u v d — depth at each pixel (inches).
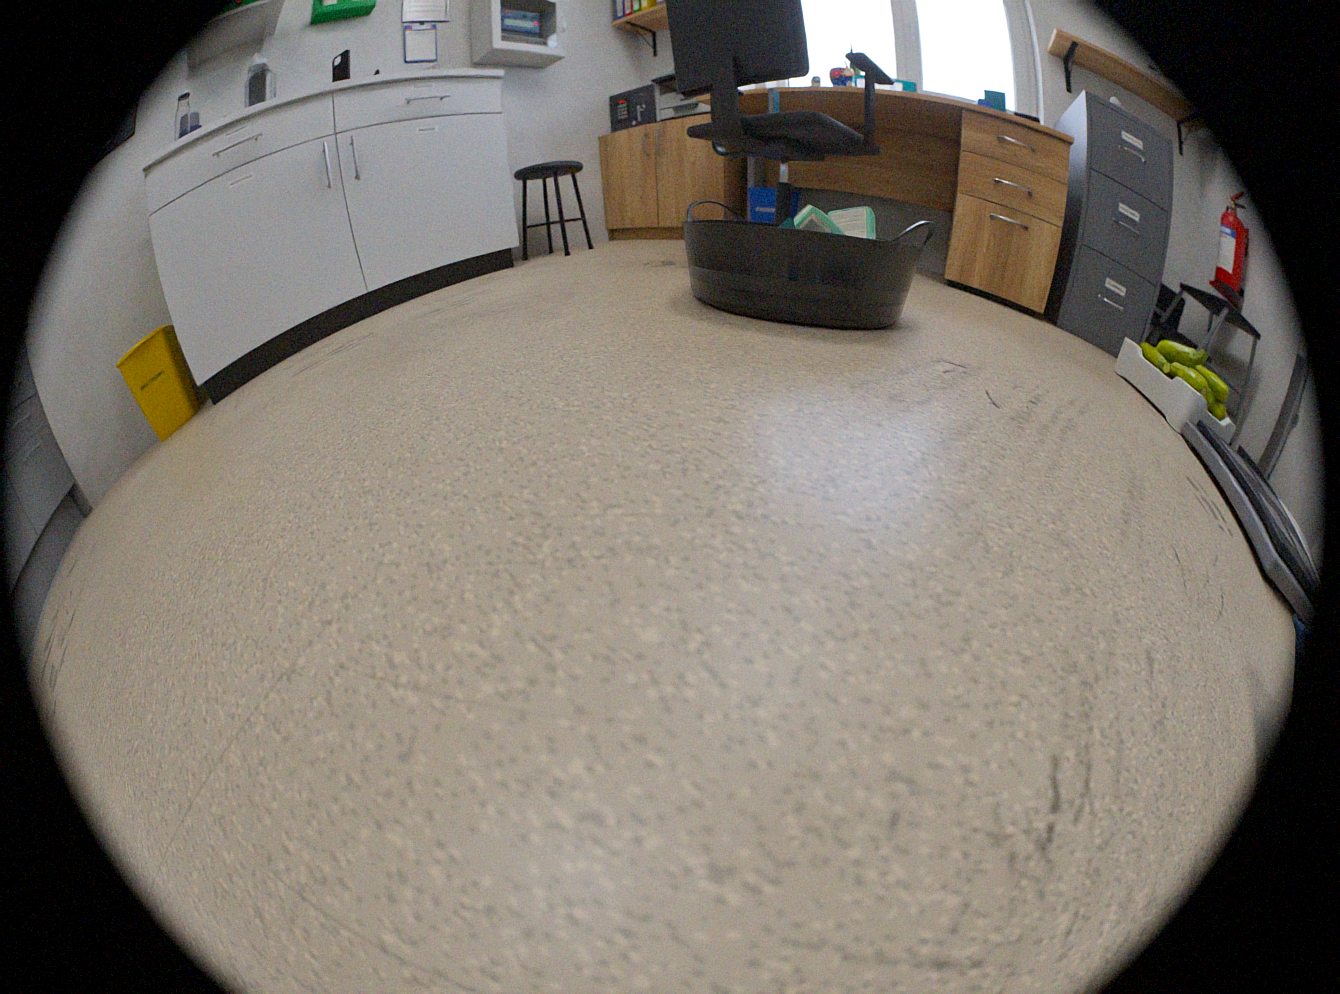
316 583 6.94
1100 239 21.21
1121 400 15.17
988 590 6.15
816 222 14.94
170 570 6.76
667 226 71.88
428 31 23.57
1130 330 24.25
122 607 4.78
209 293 18.46
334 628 6.07
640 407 12.11
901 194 48.61
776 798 4.08
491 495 9.12
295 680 5.02
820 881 3.08
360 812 3.50
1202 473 8.41
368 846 3.11
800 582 6.83
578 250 65.98
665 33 48.43
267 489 10.17
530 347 17.79
